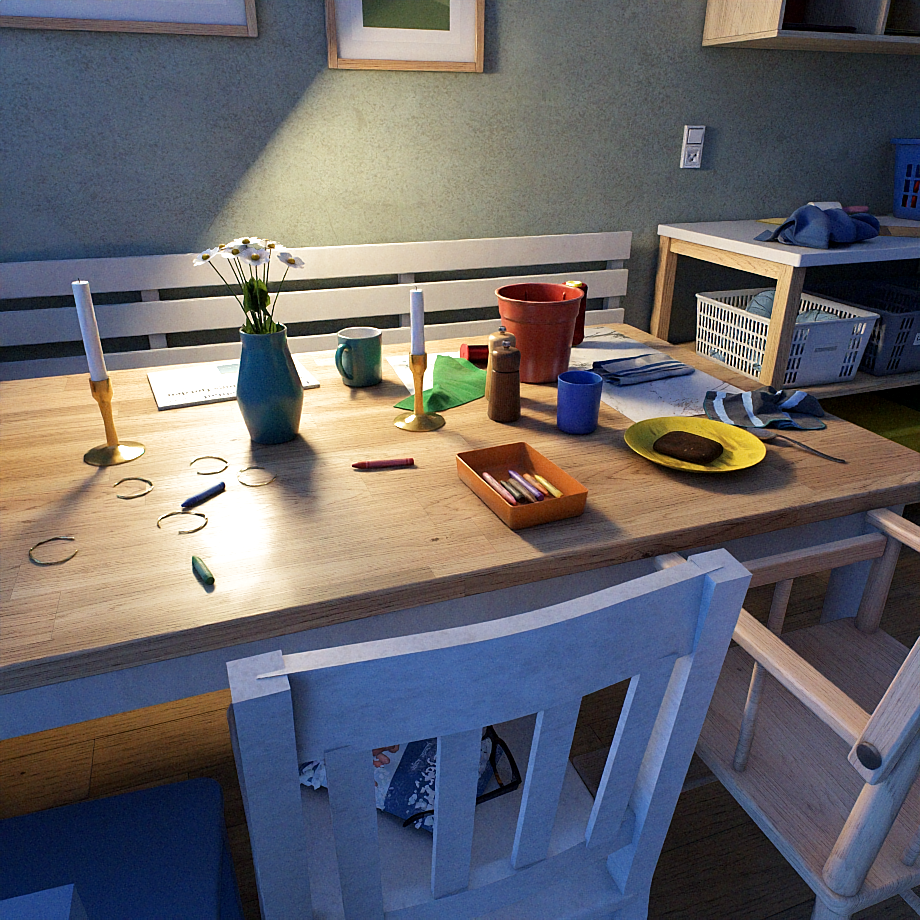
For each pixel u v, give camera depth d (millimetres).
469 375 1393
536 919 746
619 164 2147
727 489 991
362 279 2020
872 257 1839
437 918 651
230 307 1872
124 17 1604
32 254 1729
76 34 1596
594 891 774
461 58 1873
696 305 2436
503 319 1367
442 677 490
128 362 1840
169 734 1568
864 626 1013
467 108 1938
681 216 2285
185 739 1556
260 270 1862
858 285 2453
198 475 1023
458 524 902
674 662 584
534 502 934
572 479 941
